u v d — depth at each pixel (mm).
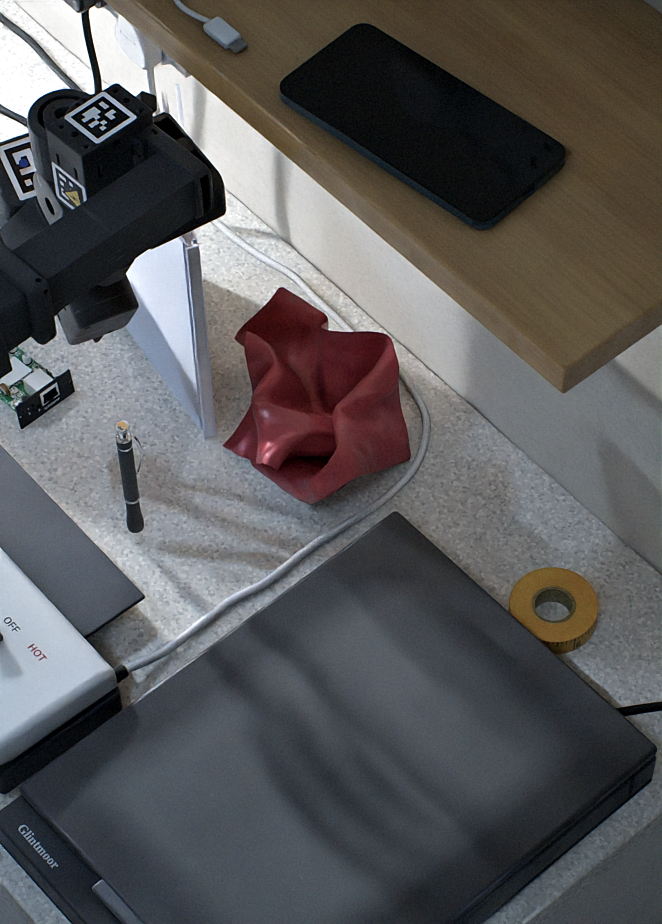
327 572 1622
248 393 1779
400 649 1585
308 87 1267
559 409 1668
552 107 1270
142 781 1527
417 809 1513
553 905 1535
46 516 1678
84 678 1559
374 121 1251
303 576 1680
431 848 1496
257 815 1511
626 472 1641
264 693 1565
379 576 1620
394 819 1509
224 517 1711
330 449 1707
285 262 1856
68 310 1455
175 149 1322
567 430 1675
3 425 1763
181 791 1522
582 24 1308
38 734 1549
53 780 1527
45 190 1398
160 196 1306
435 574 1621
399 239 1226
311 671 1575
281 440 1680
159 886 1482
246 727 1550
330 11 1316
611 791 1526
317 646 1587
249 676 1573
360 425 1699
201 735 1547
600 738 1543
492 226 1217
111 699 1588
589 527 1703
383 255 1753
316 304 1827
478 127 1248
